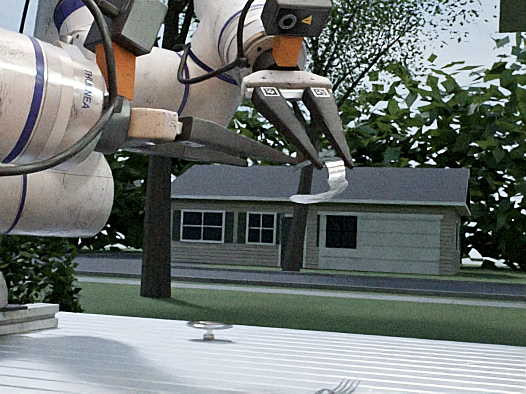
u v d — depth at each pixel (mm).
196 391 887
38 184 1308
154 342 1294
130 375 973
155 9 661
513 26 6537
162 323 1594
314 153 817
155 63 990
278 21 874
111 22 662
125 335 1371
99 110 612
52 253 5233
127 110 653
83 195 1363
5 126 572
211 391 891
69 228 1379
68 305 5284
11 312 1320
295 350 1272
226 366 1083
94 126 597
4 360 1046
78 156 620
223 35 978
